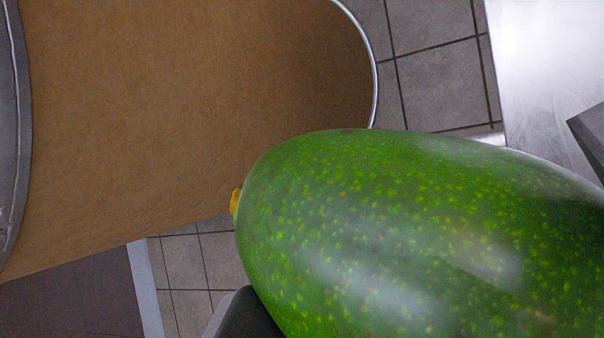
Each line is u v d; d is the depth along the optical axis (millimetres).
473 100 1069
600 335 68
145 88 575
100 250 711
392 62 1157
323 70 954
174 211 739
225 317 99
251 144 792
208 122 682
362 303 77
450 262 73
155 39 589
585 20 227
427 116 1129
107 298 1926
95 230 616
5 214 467
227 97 706
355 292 78
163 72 597
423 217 77
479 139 288
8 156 444
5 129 435
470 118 1078
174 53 613
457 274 72
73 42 494
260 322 106
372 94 1170
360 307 77
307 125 930
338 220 83
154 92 587
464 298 71
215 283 1585
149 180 630
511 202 77
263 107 788
